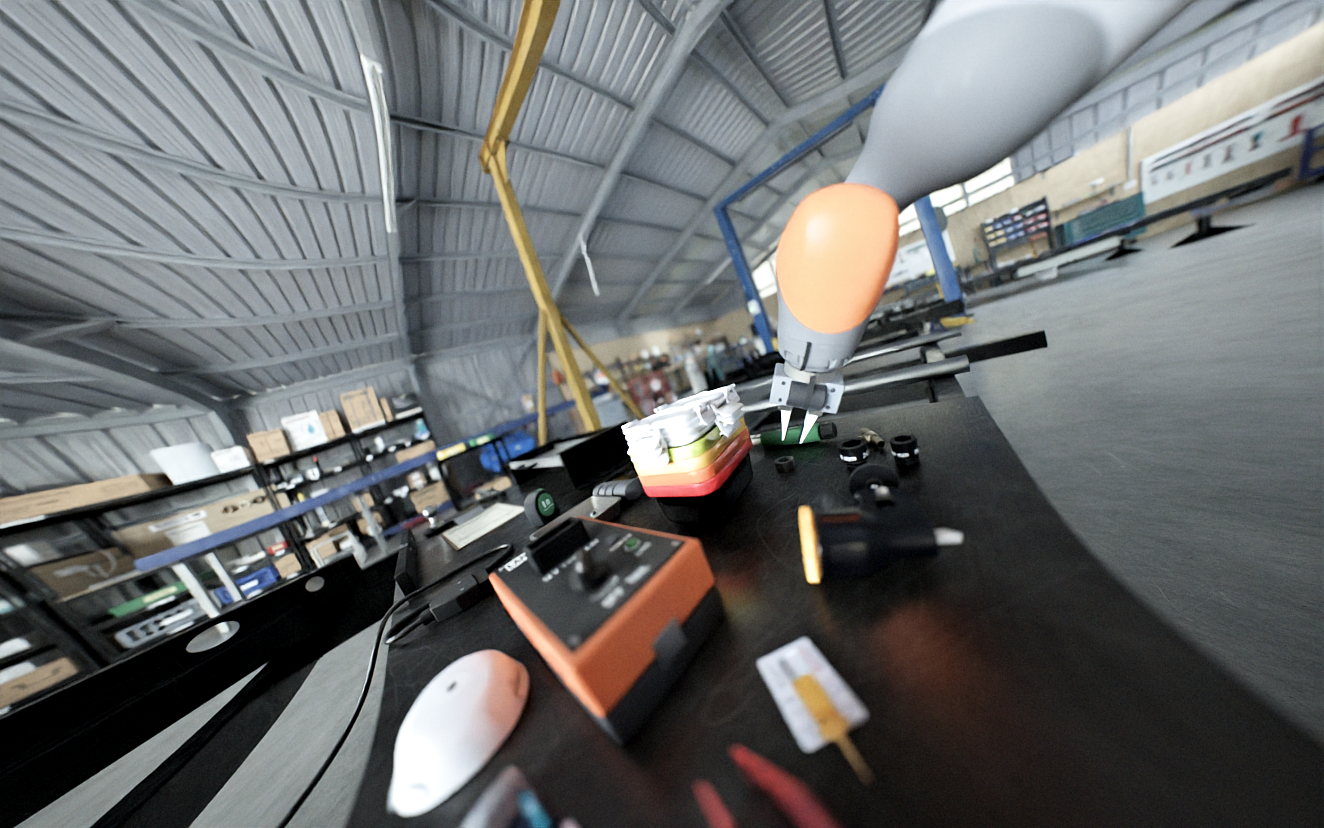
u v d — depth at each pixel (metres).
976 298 5.765
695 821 0.121
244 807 0.751
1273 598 0.476
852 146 5.992
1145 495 0.659
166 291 2.444
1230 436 0.754
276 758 0.844
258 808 0.729
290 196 2.258
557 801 0.145
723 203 5.617
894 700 0.138
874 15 2.998
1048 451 0.911
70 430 2.962
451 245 3.925
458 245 4.012
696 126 4.201
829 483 0.394
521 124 2.979
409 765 0.168
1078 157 5.313
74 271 2.199
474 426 6.159
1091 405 1.044
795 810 0.067
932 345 0.946
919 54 0.187
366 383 4.926
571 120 3.222
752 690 0.177
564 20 2.279
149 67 1.693
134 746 0.540
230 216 2.221
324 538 3.588
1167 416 0.872
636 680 0.182
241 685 1.350
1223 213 4.669
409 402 4.714
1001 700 0.122
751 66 3.508
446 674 0.234
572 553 0.298
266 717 0.543
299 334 3.499
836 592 0.227
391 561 0.926
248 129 1.927
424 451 4.759
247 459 3.188
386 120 2.024
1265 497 0.607
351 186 2.515
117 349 2.651
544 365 2.283
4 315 2.276
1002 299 4.369
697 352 11.554
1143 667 0.121
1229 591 0.487
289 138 2.035
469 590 0.414
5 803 0.495
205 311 2.665
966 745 0.114
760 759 0.136
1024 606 0.151
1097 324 1.820
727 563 0.321
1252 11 4.598
